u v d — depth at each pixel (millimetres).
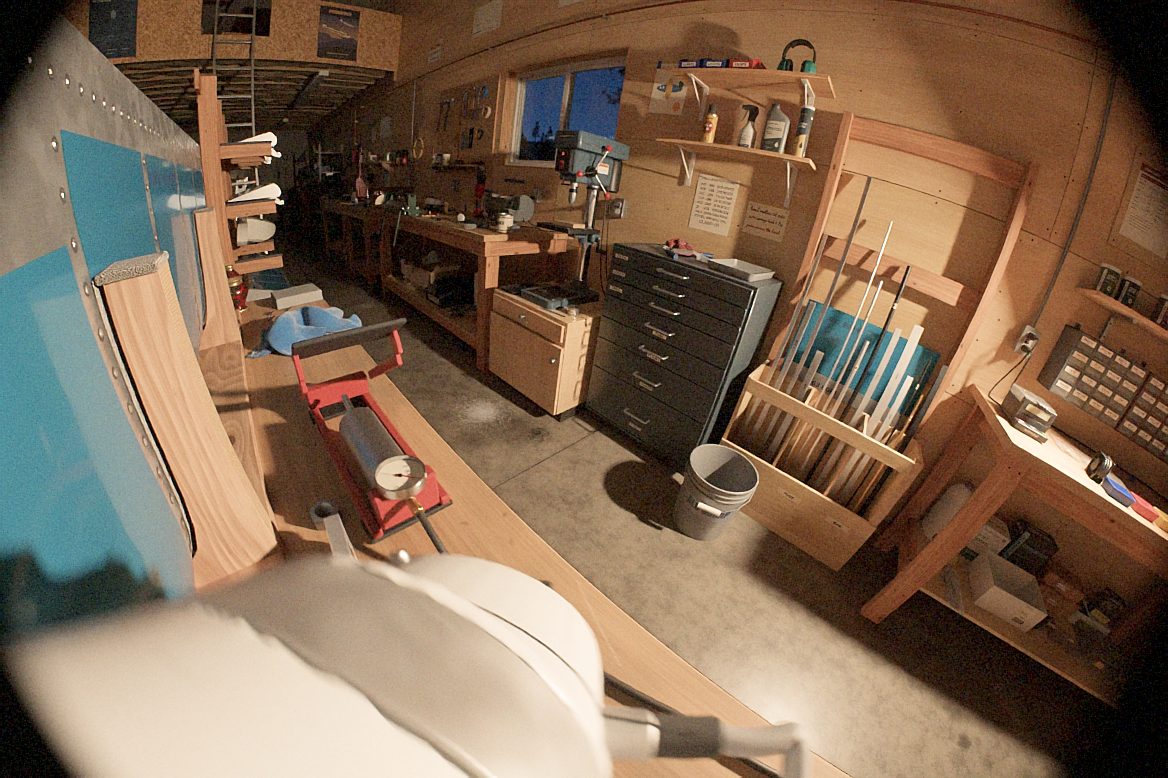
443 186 3232
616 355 1730
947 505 1075
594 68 1874
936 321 1095
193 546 232
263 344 626
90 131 94
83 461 82
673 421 1608
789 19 1044
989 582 812
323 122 5811
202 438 192
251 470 344
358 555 310
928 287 1050
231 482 219
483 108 2427
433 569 76
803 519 1345
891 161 1031
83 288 100
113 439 112
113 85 112
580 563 1254
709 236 1700
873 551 1370
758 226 1514
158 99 2475
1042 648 614
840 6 887
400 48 3142
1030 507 903
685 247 1732
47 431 62
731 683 893
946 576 953
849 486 1303
